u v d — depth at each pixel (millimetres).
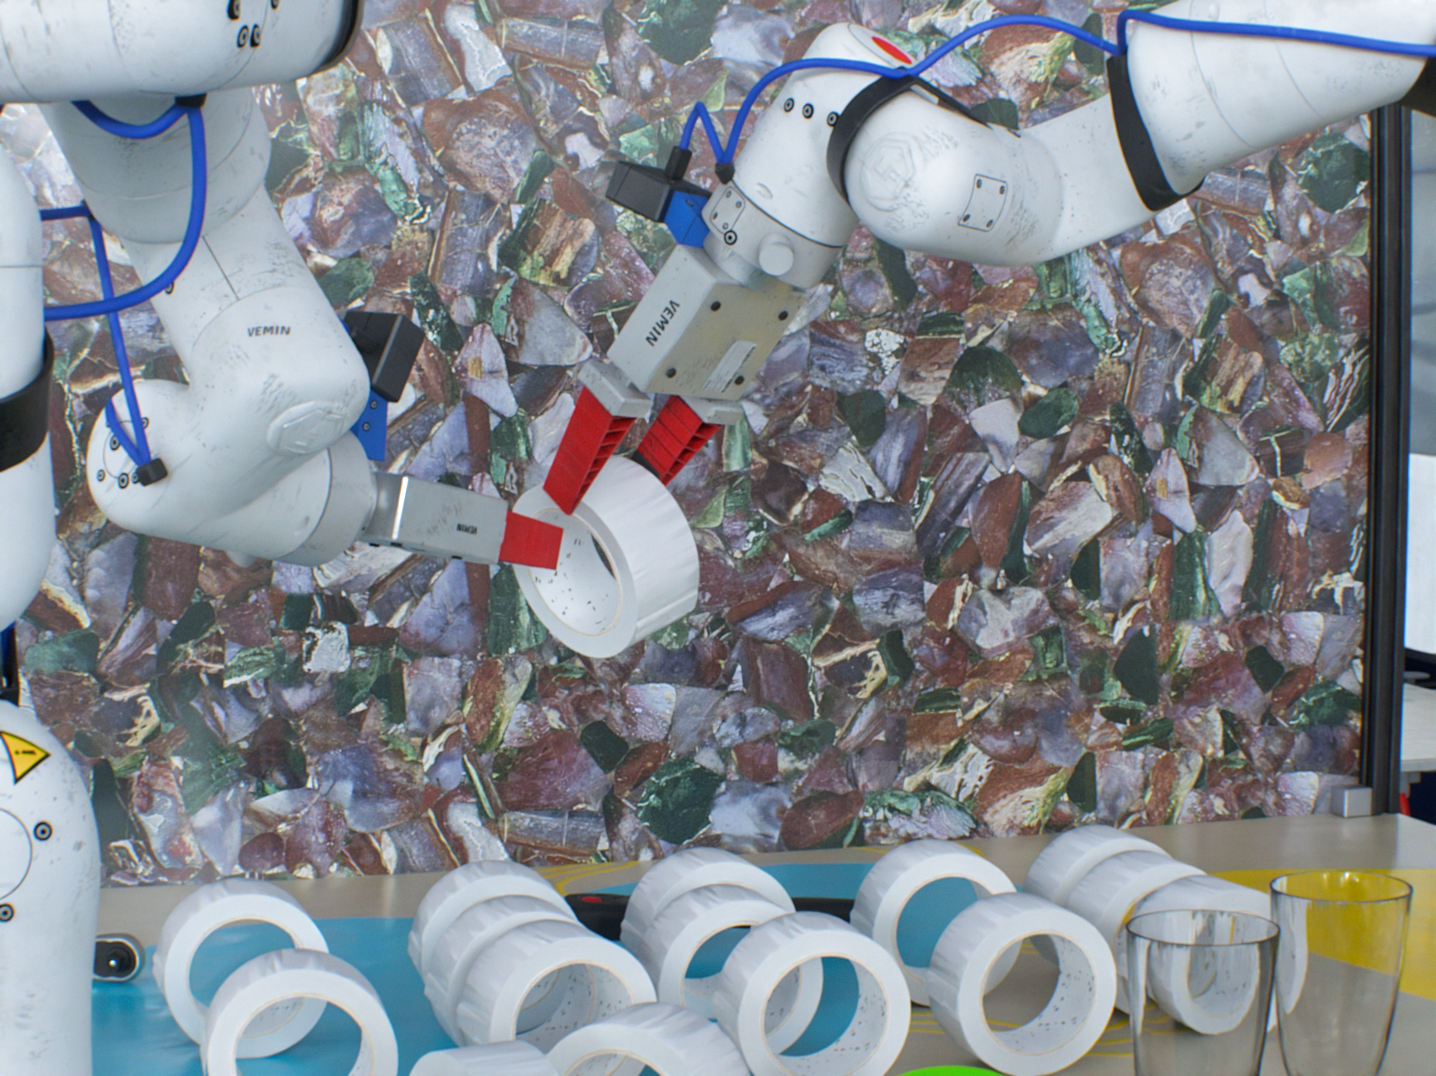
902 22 2244
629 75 2178
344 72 2109
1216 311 2355
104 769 2102
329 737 2154
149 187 1066
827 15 2224
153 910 2034
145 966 1858
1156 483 2352
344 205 2119
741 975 1544
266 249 1234
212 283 1219
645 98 2184
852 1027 1596
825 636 2272
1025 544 2319
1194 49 1234
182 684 2115
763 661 2258
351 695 2156
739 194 1403
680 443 1509
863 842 2299
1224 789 2400
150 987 1799
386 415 1357
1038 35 2282
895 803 2305
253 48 904
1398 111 2368
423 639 2170
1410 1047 1642
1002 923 1583
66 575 2080
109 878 2110
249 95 1088
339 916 2025
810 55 1383
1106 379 2329
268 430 1202
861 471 2269
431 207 2140
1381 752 2413
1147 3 2310
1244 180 2352
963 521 2300
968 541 2303
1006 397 2302
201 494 1232
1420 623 3425
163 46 868
